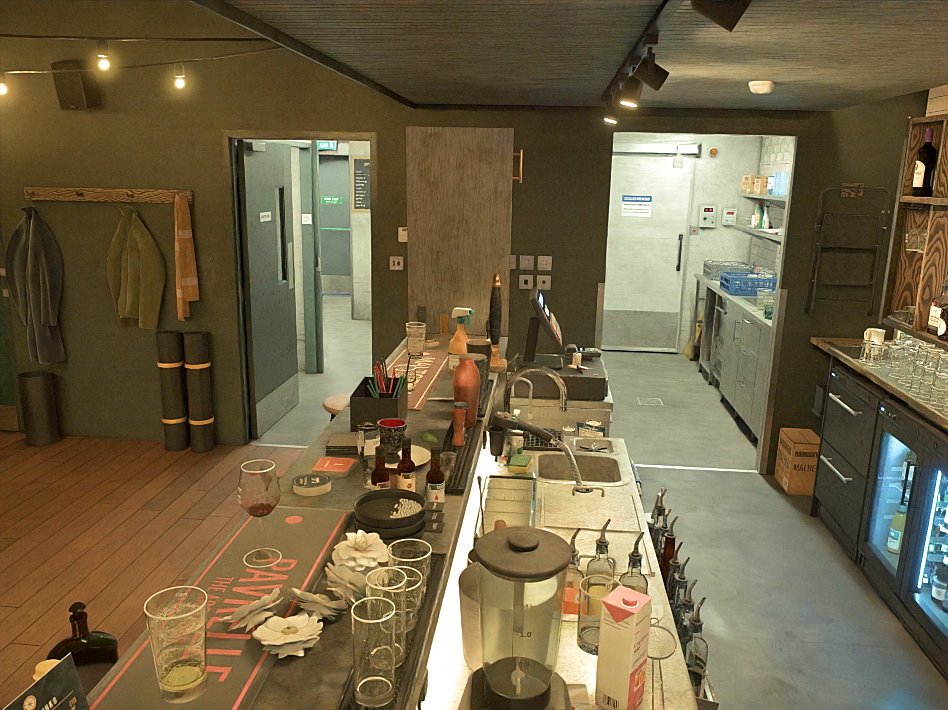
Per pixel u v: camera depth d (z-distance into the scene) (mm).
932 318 3248
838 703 2713
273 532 1666
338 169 11094
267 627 1279
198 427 4947
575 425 3374
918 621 3035
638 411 6104
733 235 7843
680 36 2194
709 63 2697
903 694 2765
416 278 3719
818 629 3167
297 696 1150
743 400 5630
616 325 8101
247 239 4931
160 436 5179
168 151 4718
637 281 7974
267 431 5440
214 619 1337
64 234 4908
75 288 4988
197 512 4129
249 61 4545
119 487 4425
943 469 2871
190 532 3899
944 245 3228
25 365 5152
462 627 1528
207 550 3719
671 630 1667
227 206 4762
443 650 1580
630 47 2403
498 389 3105
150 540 3804
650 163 7686
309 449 2179
